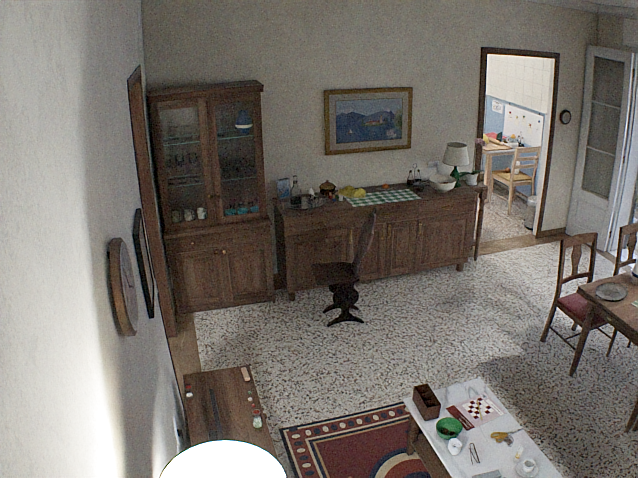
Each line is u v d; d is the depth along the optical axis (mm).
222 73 3929
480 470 2171
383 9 4060
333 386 3458
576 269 3591
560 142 5150
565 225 5660
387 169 4693
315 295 4588
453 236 4663
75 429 676
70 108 971
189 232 3970
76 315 844
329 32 4027
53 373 636
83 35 1130
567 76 4839
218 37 3797
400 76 4356
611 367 3398
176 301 4190
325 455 2858
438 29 4264
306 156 4423
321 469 2754
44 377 591
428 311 4298
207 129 3761
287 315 4296
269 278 4351
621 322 2724
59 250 791
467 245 4753
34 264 638
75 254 911
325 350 3843
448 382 3441
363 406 3260
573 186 5419
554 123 5013
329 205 4275
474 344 3833
